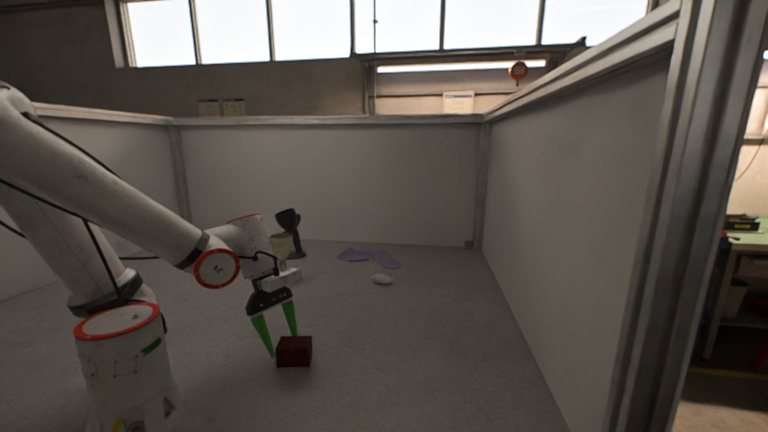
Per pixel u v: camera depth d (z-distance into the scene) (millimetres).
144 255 1467
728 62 271
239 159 1677
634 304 346
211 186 1737
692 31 285
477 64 2218
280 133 1612
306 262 1383
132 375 520
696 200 299
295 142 1610
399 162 1552
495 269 1223
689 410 1623
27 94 3235
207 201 1761
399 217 1613
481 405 625
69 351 786
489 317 944
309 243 1649
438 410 613
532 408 618
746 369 1920
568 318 589
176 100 2972
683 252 312
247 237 720
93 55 3015
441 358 762
